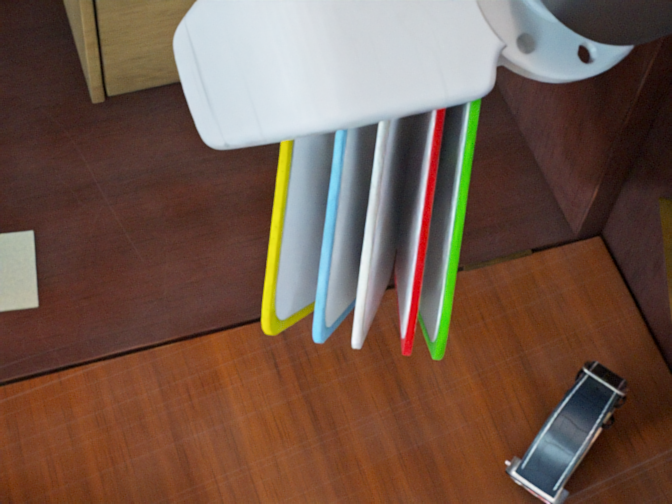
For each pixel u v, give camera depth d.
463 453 0.675
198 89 0.353
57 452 0.655
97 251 0.725
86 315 0.701
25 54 0.801
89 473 0.650
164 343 0.699
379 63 0.317
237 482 0.655
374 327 0.713
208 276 0.722
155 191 0.751
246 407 0.679
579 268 0.747
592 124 0.701
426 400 0.690
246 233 0.740
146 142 0.771
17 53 0.801
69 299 0.706
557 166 0.760
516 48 0.339
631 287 0.745
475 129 0.435
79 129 0.772
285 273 0.464
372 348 0.705
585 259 0.751
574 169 0.738
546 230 0.760
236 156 0.771
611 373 0.631
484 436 0.681
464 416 0.687
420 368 0.701
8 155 0.757
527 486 0.622
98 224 0.735
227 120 0.341
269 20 0.314
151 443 0.662
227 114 0.340
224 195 0.754
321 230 0.505
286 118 0.318
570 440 0.606
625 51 0.350
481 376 0.701
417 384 0.695
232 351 0.697
